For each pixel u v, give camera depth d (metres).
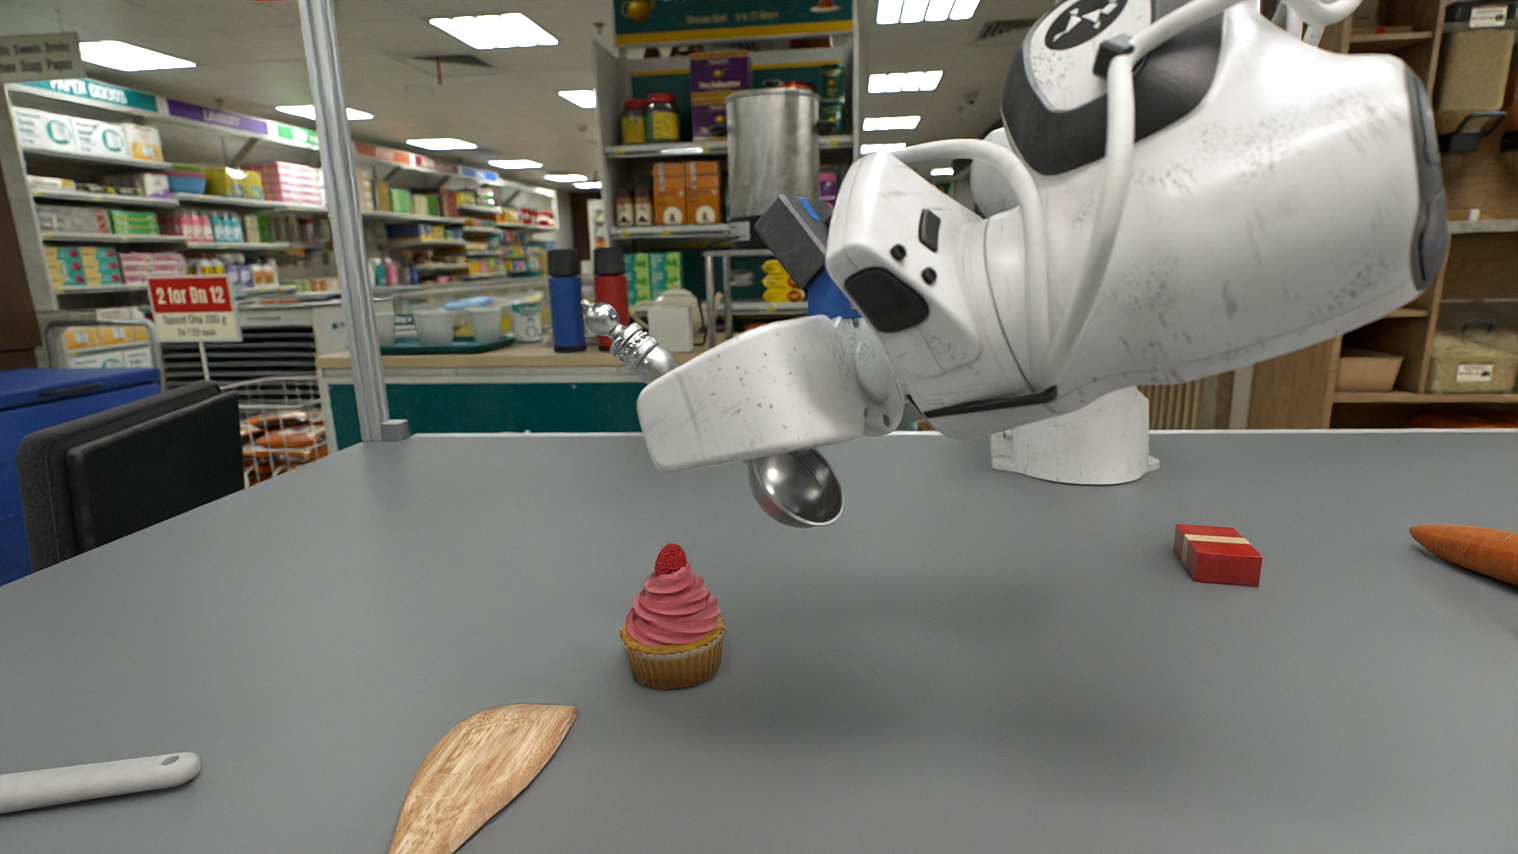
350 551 0.660
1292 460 0.863
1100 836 0.318
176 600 0.571
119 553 0.670
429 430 1.768
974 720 0.399
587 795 0.351
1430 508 0.697
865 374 0.345
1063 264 0.260
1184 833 0.319
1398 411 2.888
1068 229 0.261
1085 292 0.231
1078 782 0.351
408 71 4.957
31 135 4.293
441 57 4.615
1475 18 2.360
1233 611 0.511
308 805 0.349
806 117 1.598
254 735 0.403
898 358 0.291
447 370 1.737
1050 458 0.809
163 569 0.631
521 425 1.738
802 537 0.666
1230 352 0.246
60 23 3.651
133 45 4.214
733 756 0.376
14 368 2.648
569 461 0.940
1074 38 0.283
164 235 5.301
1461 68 2.398
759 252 1.605
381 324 1.788
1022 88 0.292
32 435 0.815
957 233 0.296
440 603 0.554
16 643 0.510
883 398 0.352
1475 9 2.355
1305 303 0.226
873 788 0.351
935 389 0.294
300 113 6.166
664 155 3.019
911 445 0.975
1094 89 0.264
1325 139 0.215
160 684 0.455
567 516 0.737
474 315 1.839
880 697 0.422
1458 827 0.318
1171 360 0.253
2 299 2.611
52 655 0.493
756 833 0.325
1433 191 0.209
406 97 5.719
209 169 5.639
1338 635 0.476
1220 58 0.253
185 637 0.513
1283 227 0.219
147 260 5.003
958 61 5.070
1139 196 0.244
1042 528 0.672
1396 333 2.567
